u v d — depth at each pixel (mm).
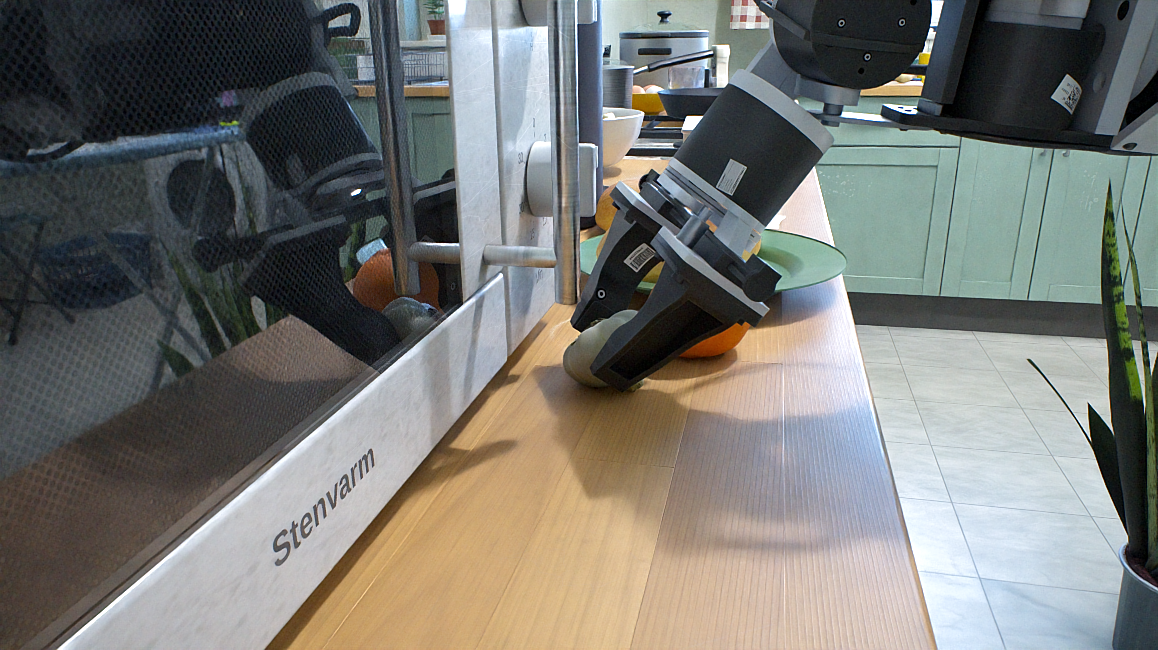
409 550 290
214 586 198
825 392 412
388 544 293
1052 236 2913
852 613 255
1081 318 3042
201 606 194
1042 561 1776
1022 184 2887
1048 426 2381
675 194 374
